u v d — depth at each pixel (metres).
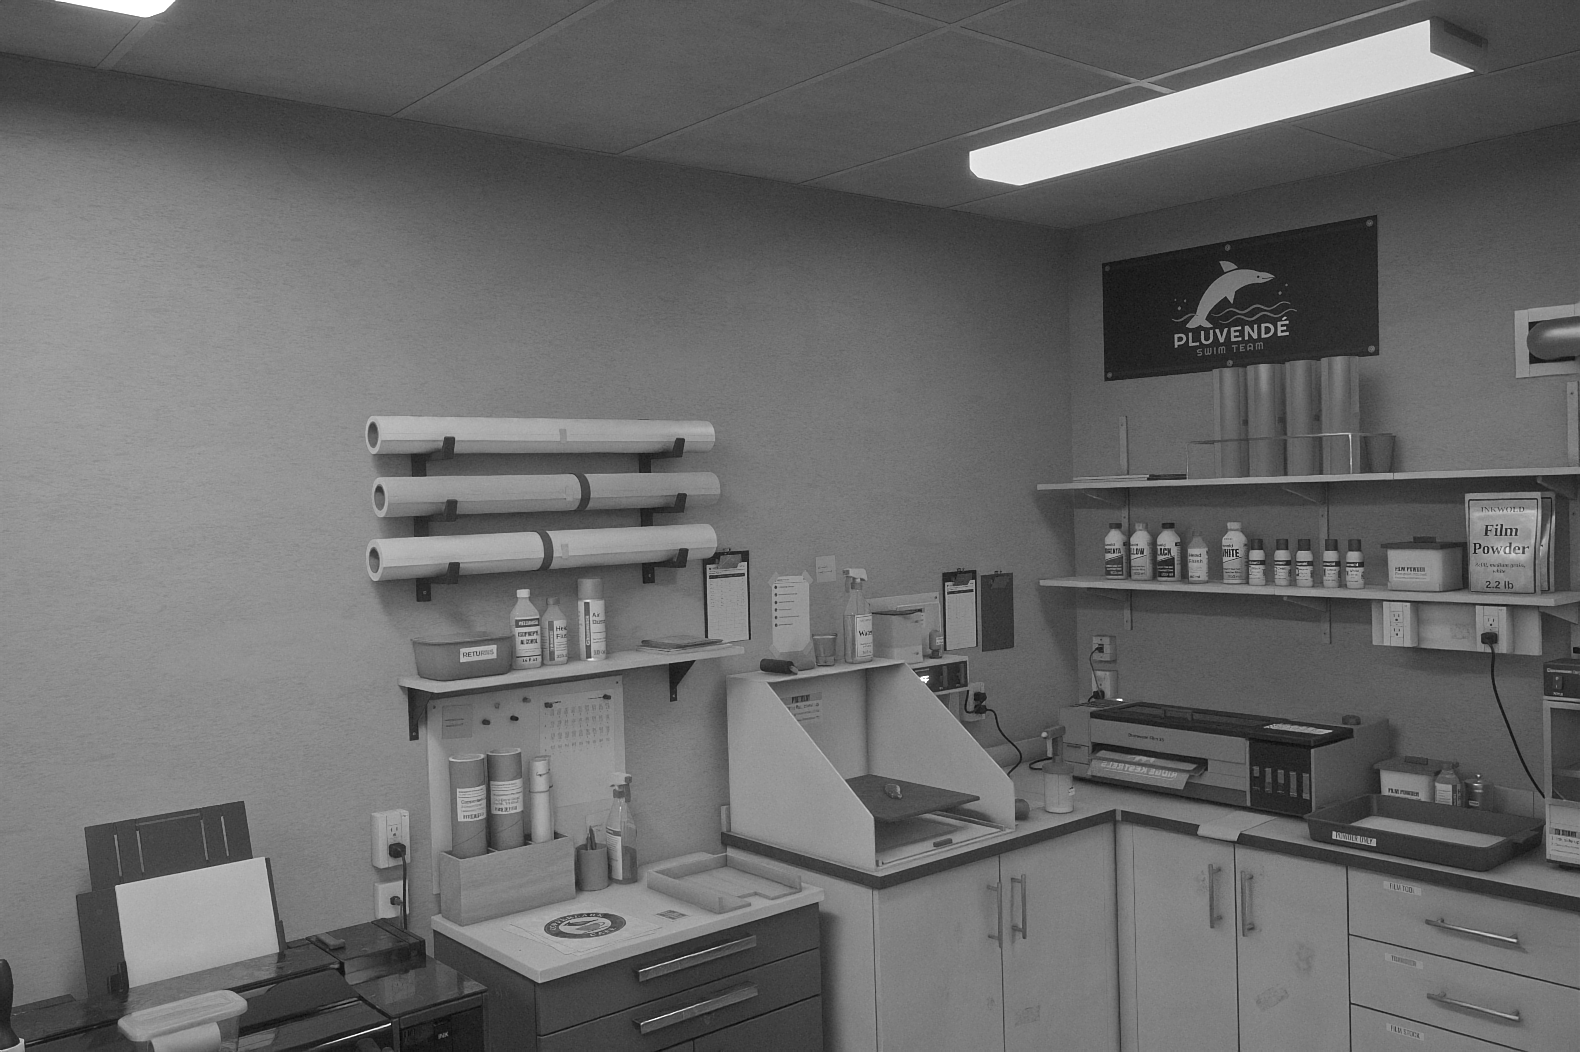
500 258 3.249
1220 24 2.605
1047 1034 3.612
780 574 3.818
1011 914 3.517
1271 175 3.911
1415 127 3.421
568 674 3.139
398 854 2.996
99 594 2.675
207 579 2.809
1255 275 4.117
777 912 3.132
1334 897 3.309
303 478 2.939
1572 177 3.435
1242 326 4.157
